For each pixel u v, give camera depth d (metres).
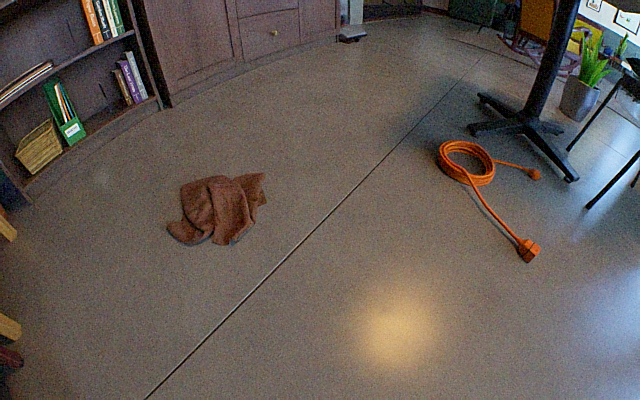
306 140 0.798
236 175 0.689
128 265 0.484
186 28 0.865
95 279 0.449
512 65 1.779
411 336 0.402
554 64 0.601
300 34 1.419
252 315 0.430
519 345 0.363
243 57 1.201
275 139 0.806
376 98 1.018
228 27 1.030
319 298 0.456
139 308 0.417
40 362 0.276
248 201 0.596
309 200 0.623
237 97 1.058
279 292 0.464
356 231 0.560
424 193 0.638
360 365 0.371
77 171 0.751
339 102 0.986
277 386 0.346
